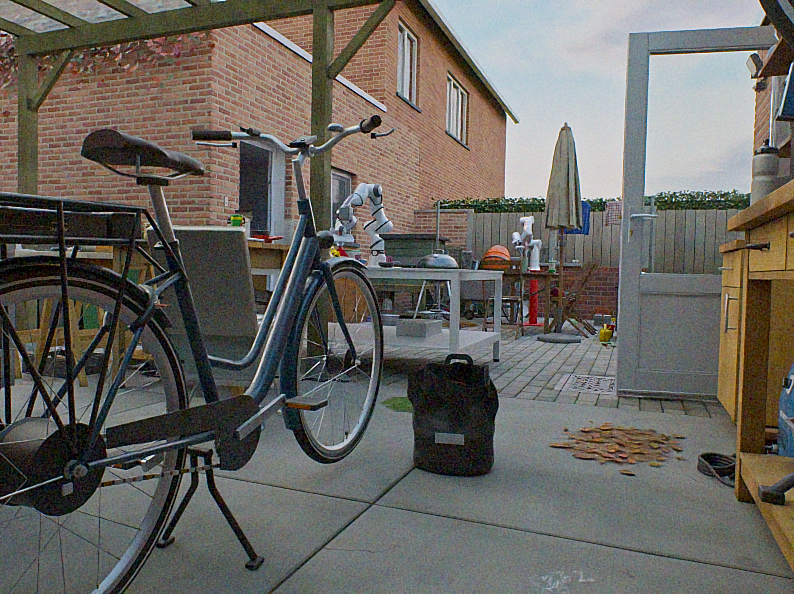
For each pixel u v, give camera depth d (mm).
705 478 2107
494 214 10495
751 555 1526
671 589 1351
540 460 2268
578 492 1942
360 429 2237
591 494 1927
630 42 3429
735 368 2536
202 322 2458
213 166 5774
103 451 1095
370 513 1737
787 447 2072
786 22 945
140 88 6024
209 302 2418
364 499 1839
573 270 9758
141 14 4395
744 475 1826
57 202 975
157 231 1199
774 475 1663
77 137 6354
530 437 2586
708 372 3399
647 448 2460
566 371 4395
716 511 1810
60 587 1300
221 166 5891
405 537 1585
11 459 988
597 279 9625
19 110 4747
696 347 3419
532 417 2949
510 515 1744
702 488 2006
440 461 2073
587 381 4016
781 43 2522
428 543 1553
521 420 2883
